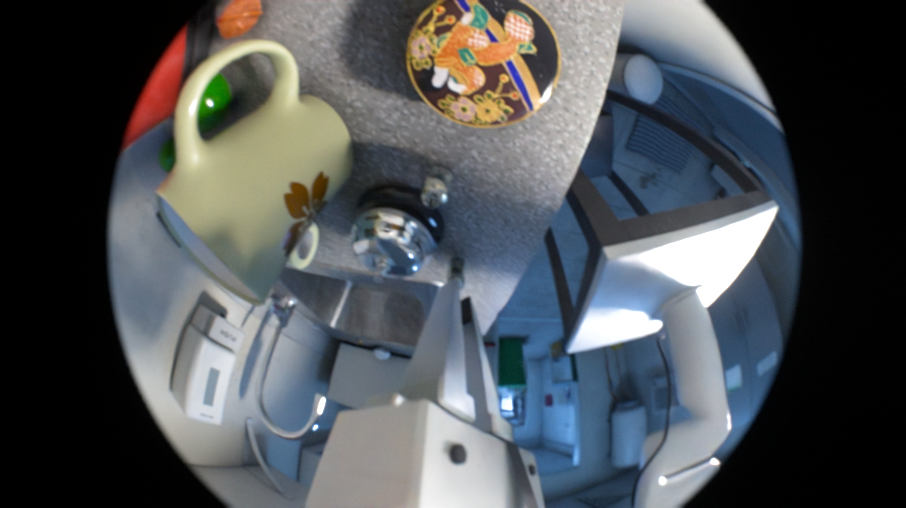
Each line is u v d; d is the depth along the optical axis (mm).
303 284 443
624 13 151
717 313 661
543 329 2893
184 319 136
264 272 70
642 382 1578
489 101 85
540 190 150
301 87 94
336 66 87
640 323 280
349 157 134
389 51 83
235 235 52
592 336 321
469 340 125
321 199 114
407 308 666
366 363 690
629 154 835
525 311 2388
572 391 3076
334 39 72
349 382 625
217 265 82
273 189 71
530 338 3277
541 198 156
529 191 153
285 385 425
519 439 3424
